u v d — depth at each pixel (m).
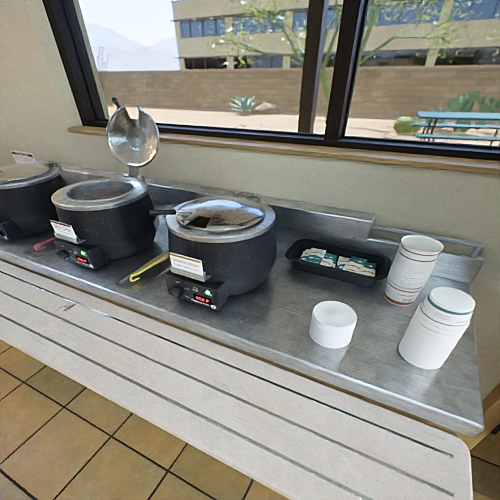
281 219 1.146
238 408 0.704
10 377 1.658
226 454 0.620
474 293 1.057
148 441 1.364
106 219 1.010
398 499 0.552
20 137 1.707
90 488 1.213
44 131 1.586
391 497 0.555
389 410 0.696
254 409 0.701
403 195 0.979
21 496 1.192
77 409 1.497
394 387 0.683
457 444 0.631
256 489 1.203
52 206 1.292
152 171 1.406
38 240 1.299
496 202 0.878
